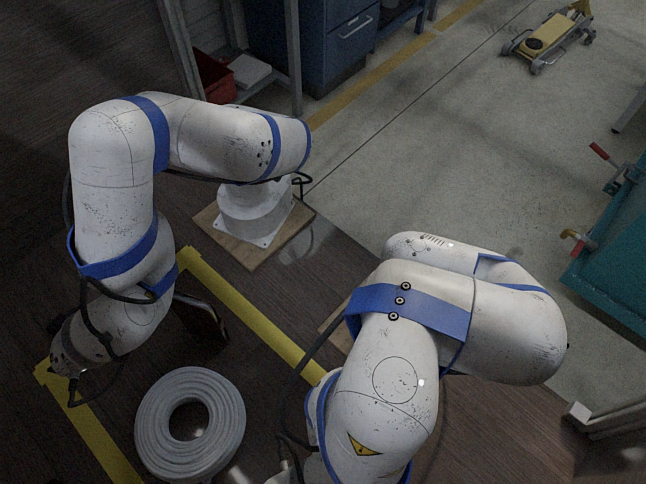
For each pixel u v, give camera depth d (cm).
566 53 248.6
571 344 156.7
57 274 84.2
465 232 182.2
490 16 267.6
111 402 71.6
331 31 191.5
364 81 232.9
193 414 70.8
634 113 222.3
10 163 73.1
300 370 36.8
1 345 76.5
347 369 31.6
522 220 185.6
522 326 33.0
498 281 47.8
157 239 49.9
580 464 66.9
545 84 233.4
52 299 81.4
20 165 74.7
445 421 70.5
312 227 90.4
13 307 80.5
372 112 220.2
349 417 29.9
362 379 30.2
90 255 44.4
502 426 70.0
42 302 81.1
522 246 178.7
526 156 205.2
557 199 191.8
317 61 202.4
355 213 187.0
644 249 111.1
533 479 65.9
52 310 80.2
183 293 64.9
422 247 53.6
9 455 67.0
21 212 80.1
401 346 31.1
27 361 75.1
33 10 62.1
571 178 198.3
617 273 122.3
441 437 69.2
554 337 33.0
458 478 66.0
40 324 78.7
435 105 223.3
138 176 42.8
